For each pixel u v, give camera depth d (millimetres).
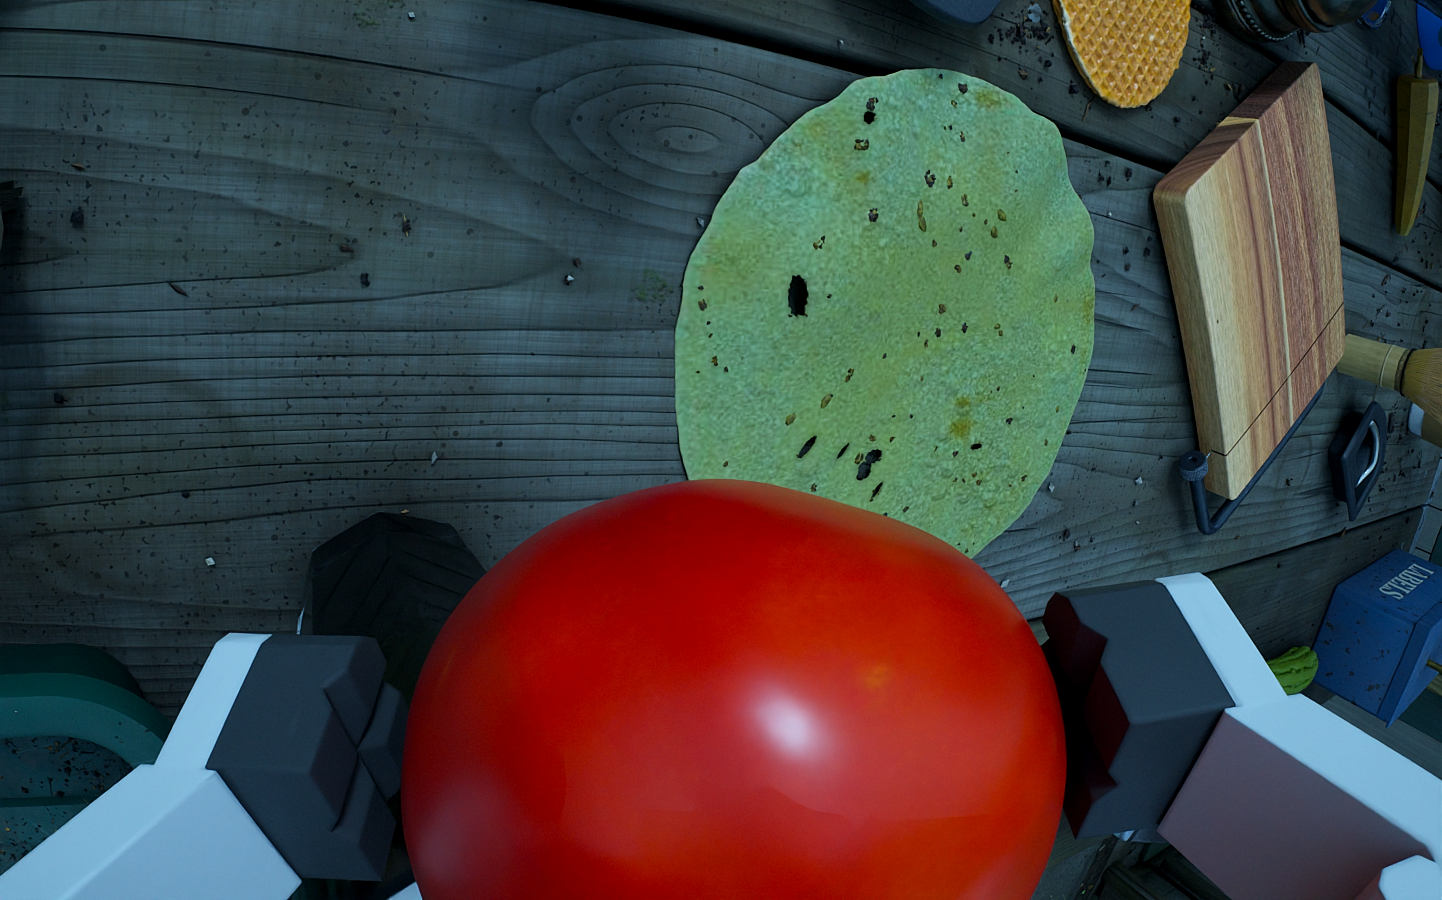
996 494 337
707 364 261
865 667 53
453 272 217
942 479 320
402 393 220
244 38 174
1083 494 379
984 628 60
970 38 271
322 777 59
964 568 68
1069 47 291
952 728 52
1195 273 343
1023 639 63
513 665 56
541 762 51
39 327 170
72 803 199
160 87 168
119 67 162
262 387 202
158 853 52
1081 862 2448
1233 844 57
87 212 169
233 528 208
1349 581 635
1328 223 395
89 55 158
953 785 51
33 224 163
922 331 294
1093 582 408
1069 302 331
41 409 175
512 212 219
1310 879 51
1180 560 451
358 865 65
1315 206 382
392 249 208
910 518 319
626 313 244
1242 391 390
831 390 282
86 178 166
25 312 167
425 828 58
